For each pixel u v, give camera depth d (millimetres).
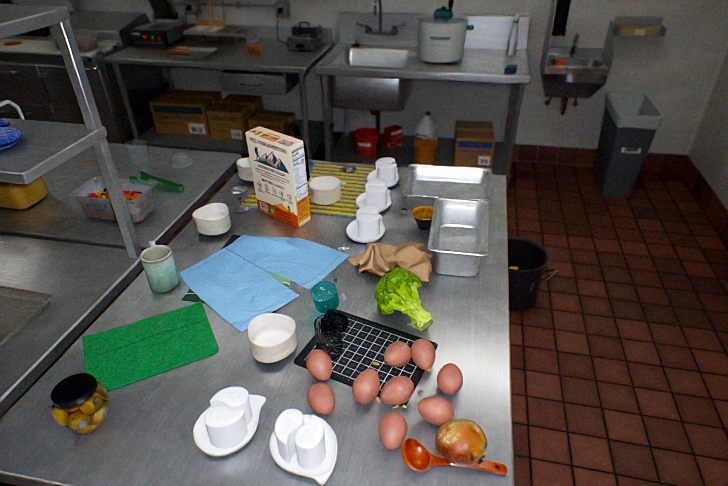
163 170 2184
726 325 2647
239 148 3961
